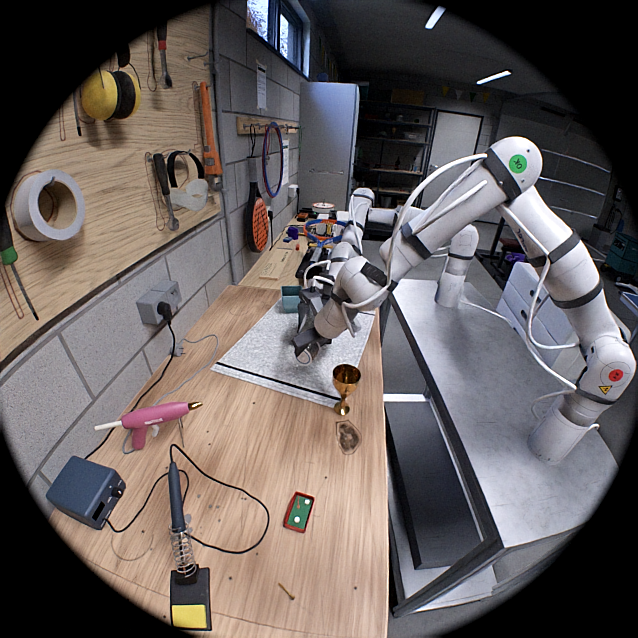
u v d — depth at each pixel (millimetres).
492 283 3663
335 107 2202
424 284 1359
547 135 5195
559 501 533
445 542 1048
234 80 1092
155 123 682
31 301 439
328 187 2558
